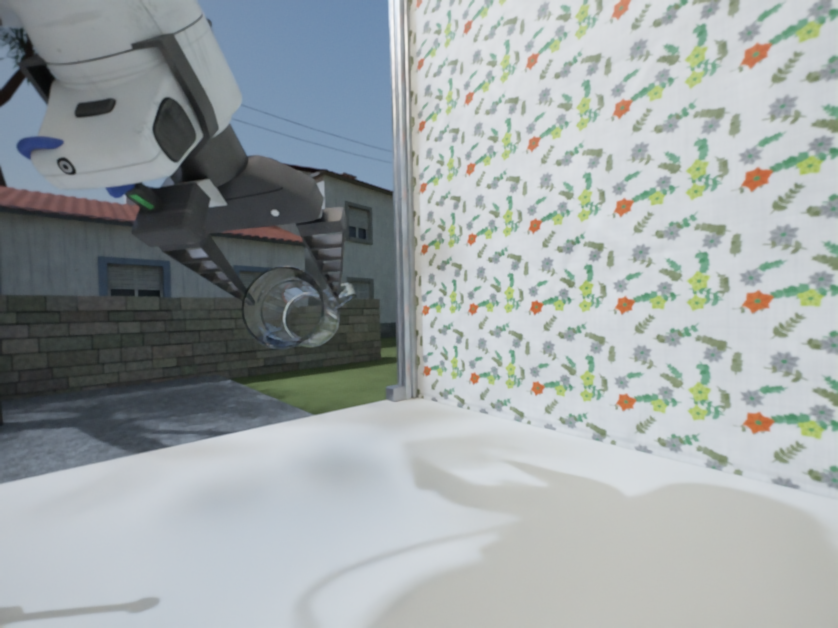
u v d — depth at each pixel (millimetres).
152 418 3303
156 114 184
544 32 513
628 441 446
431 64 683
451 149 651
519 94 546
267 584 233
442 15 659
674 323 407
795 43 332
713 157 378
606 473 380
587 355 480
